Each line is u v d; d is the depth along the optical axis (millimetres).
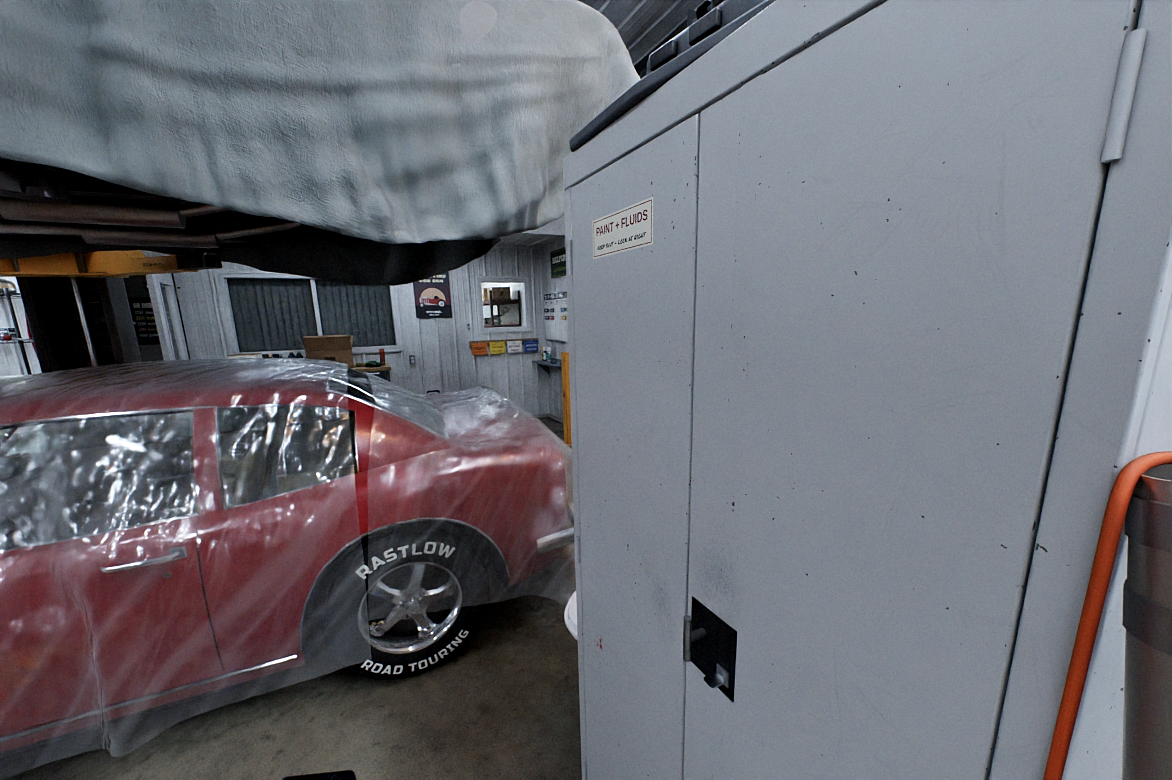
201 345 4972
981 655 387
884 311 425
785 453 543
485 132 1599
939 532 405
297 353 5175
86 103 1162
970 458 378
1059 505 333
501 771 1536
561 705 1789
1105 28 288
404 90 1440
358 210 1438
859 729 498
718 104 573
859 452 462
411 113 1452
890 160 406
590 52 1722
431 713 1769
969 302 366
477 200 1595
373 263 3190
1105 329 302
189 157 1248
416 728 1705
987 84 341
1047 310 326
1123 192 289
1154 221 279
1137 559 302
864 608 477
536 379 6769
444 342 6093
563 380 5275
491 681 1917
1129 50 275
